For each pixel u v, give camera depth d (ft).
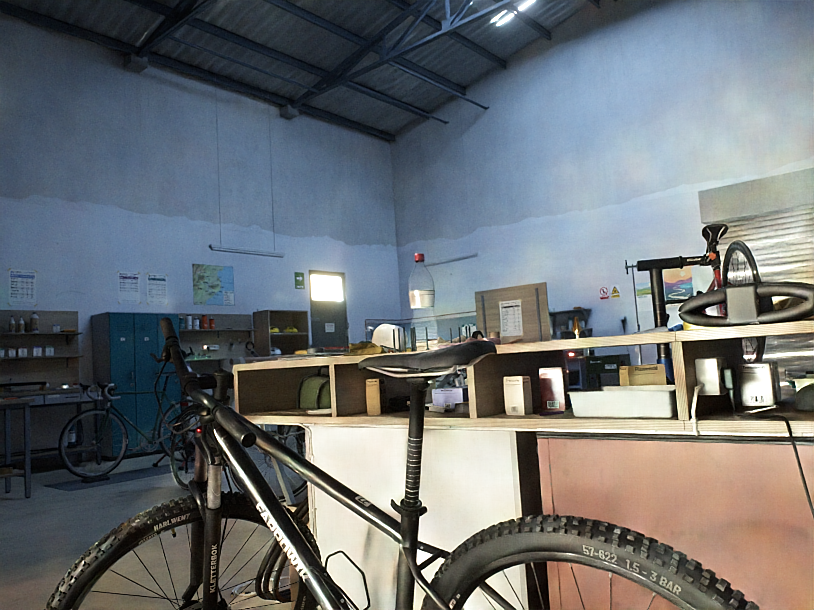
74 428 24.226
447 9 28.273
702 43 29.695
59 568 10.926
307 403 7.890
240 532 12.724
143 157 28.948
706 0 29.620
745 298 4.278
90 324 26.363
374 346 6.817
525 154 35.743
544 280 34.751
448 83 37.235
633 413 4.708
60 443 19.490
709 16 29.517
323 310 36.508
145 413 26.079
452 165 39.054
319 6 29.061
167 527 5.004
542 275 34.839
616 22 32.469
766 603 4.115
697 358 4.633
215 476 4.875
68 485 19.646
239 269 32.298
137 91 29.053
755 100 28.161
